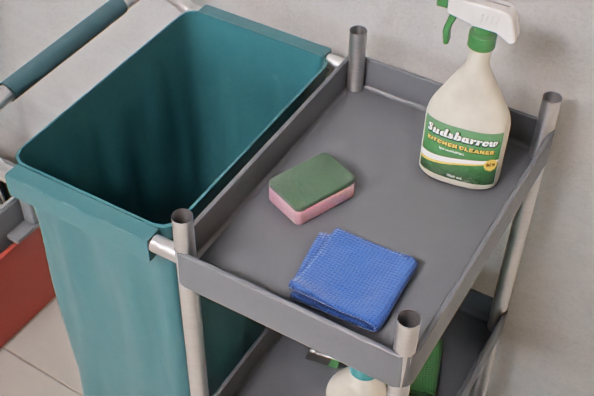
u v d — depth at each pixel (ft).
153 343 4.473
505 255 4.831
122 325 4.534
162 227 3.812
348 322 3.684
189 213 3.644
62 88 6.577
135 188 5.059
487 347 4.949
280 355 5.088
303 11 4.963
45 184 3.973
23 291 7.071
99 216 3.852
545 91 4.451
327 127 4.475
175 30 4.830
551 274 5.136
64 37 4.464
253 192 4.159
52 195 3.931
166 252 3.760
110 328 4.605
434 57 4.682
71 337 4.918
